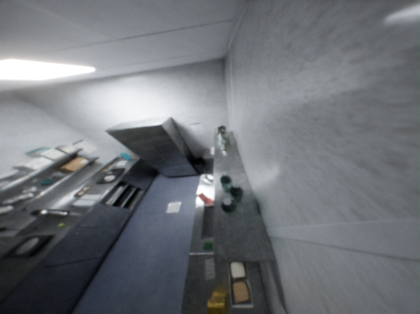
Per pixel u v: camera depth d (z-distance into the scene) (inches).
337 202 5.56
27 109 57.11
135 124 61.60
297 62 6.70
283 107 8.89
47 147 57.21
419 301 3.40
